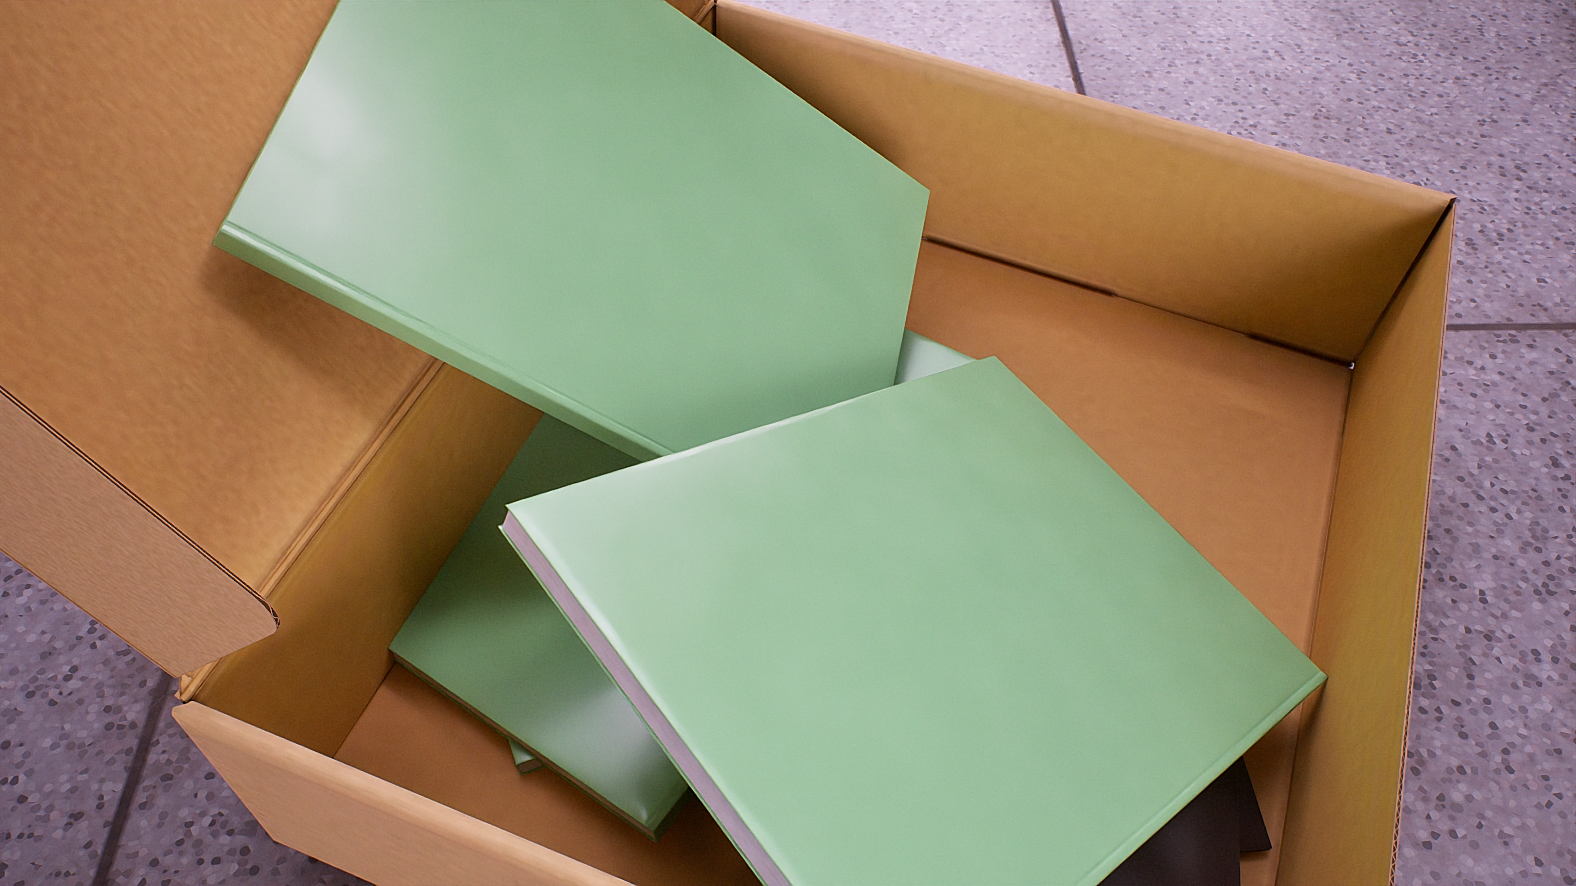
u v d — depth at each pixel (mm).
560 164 410
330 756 421
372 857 369
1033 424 471
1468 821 430
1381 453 458
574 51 427
